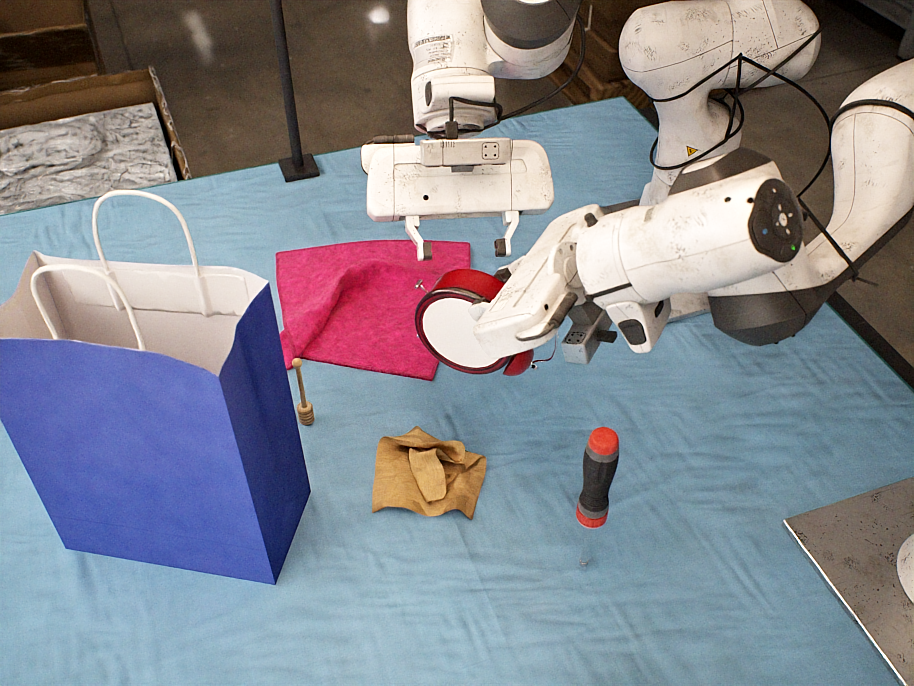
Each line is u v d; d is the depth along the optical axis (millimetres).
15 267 1417
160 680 936
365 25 4056
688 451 1149
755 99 3575
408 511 1085
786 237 744
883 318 2664
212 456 880
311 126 3444
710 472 1125
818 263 876
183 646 963
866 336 1302
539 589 1009
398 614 988
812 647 959
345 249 1439
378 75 3727
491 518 1077
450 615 987
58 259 908
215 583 1017
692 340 1293
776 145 3335
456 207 976
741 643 963
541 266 896
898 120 892
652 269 789
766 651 956
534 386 1230
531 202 986
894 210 901
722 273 756
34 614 990
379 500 1084
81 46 2951
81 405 874
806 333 1302
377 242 1451
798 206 761
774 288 827
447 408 1202
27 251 1445
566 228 940
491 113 983
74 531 1018
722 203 741
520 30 896
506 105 3550
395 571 1027
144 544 1010
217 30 4027
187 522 964
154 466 912
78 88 2218
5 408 883
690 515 1079
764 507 1087
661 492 1103
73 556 1042
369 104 3560
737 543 1051
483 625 979
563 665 946
